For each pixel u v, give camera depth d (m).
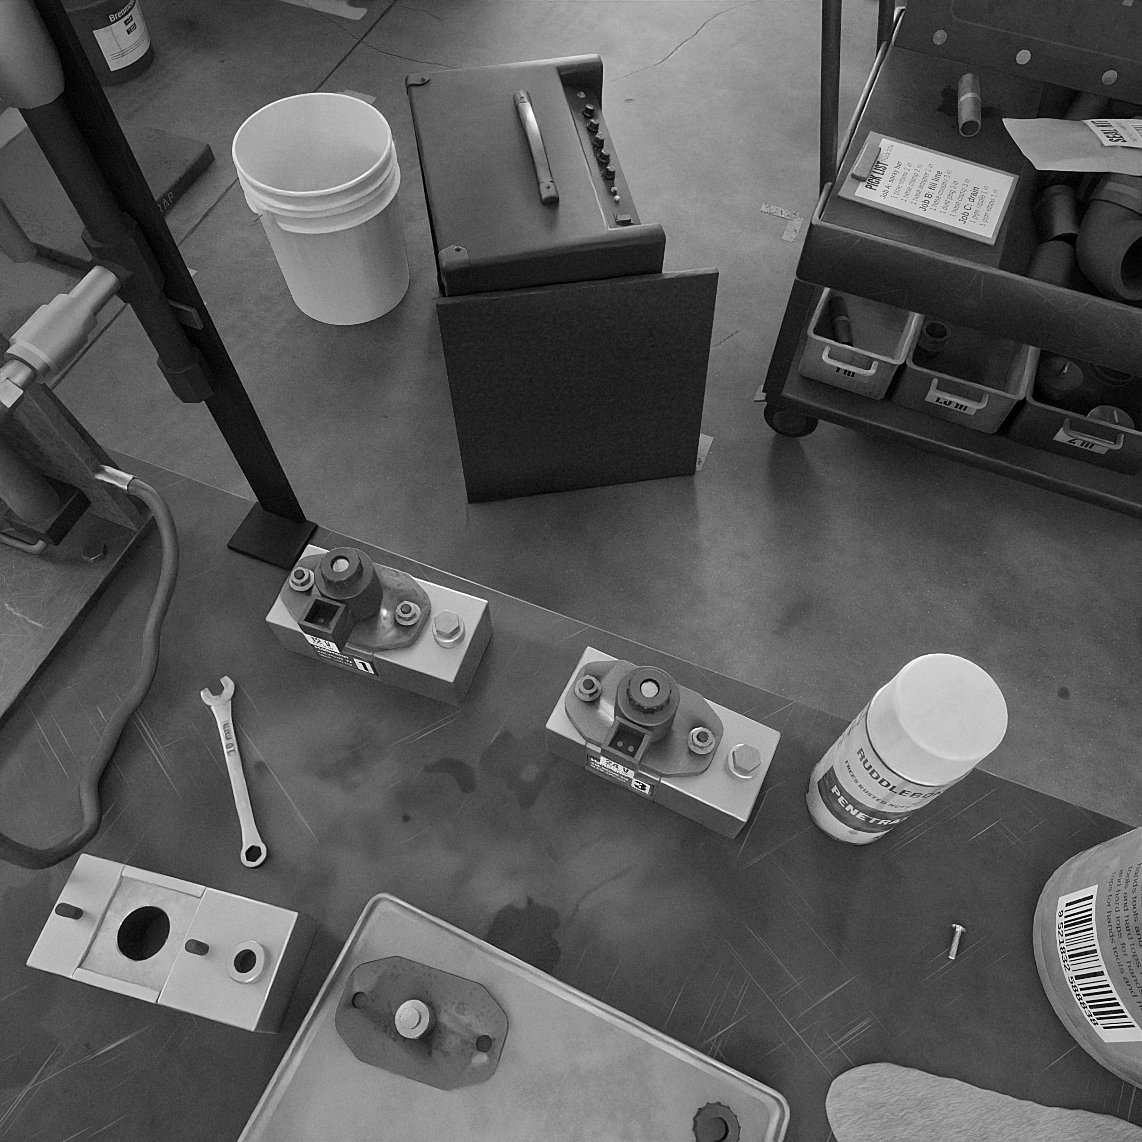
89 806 0.638
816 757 0.679
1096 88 1.491
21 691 0.686
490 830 0.650
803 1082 0.575
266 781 0.665
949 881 0.636
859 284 1.399
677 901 0.628
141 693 0.682
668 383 1.602
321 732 0.684
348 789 0.663
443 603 0.676
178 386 0.580
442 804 0.658
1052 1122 0.564
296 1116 0.560
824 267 1.398
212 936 0.562
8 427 0.663
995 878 0.637
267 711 0.691
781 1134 0.546
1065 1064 0.582
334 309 1.937
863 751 0.536
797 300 1.473
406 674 0.666
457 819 0.653
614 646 0.721
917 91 1.501
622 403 1.620
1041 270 1.346
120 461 0.802
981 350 1.769
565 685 0.704
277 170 1.883
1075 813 0.660
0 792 0.659
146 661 0.688
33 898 0.624
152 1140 0.556
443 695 0.679
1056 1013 0.590
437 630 0.644
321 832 0.648
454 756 0.676
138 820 0.650
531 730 0.686
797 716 0.694
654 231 1.406
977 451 1.655
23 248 0.434
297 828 0.649
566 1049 0.579
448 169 1.471
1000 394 1.579
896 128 1.453
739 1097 0.568
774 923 0.621
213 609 0.733
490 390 1.548
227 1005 0.544
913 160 1.408
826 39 1.213
